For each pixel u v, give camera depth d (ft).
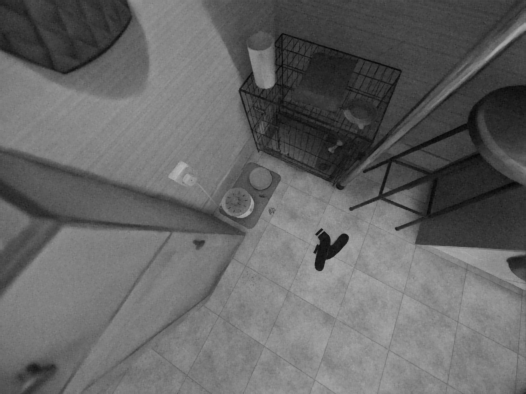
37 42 0.728
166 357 2.553
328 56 2.104
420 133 2.856
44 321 0.582
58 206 0.605
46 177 0.807
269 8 2.174
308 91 1.906
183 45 1.423
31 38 0.712
